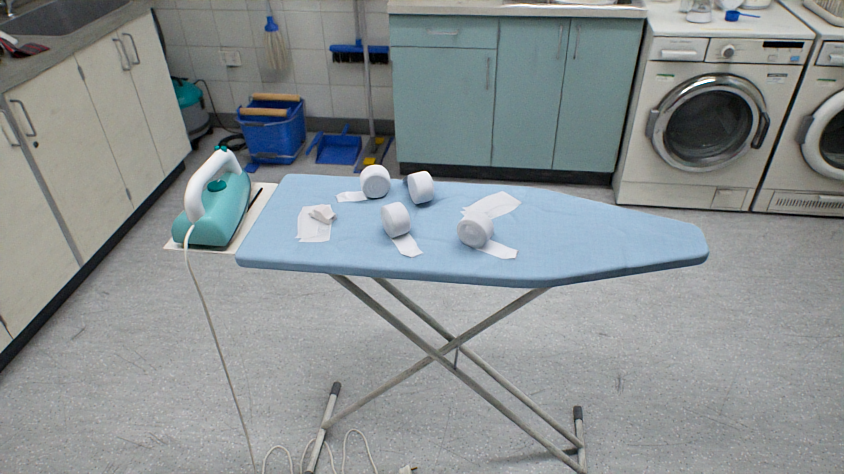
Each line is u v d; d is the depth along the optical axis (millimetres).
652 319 2207
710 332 2148
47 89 2104
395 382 1637
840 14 2314
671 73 2392
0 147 1923
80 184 2301
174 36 3276
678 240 1201
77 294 2390
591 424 1845
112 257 2581
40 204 2107
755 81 2366
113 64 2449
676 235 1215
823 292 2305
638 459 1745
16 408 1942
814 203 2657
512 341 2133
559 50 2479
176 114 2945
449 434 1827
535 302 2295
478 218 1161
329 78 3301
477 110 2737
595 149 2775
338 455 1777
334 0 3034
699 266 2448
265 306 2309
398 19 2532
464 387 1972
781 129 2495
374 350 2113
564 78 2589
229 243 1249
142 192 2706
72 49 2177
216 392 1977
